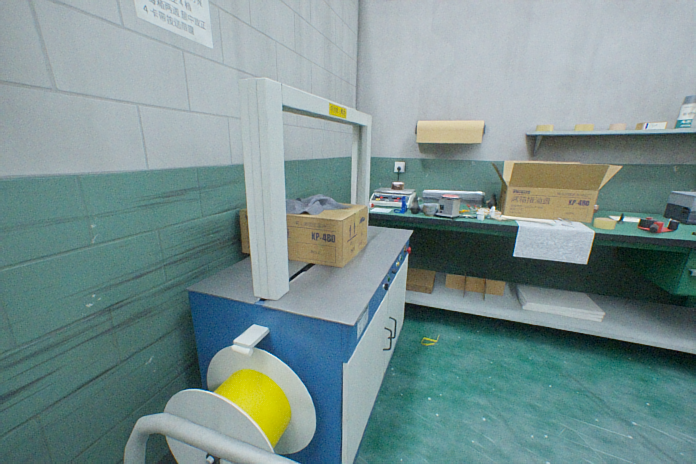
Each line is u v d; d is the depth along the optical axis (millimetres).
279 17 1571
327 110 1196
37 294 771
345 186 2753
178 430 416
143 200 995
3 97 685
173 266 1131
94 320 897
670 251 1772
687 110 1981
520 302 2245
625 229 1792
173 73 1048
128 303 985
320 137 2171
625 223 1942
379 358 1399
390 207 2330
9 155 701
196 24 1114
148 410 1099
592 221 1985
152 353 1087
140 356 1045
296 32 1733
